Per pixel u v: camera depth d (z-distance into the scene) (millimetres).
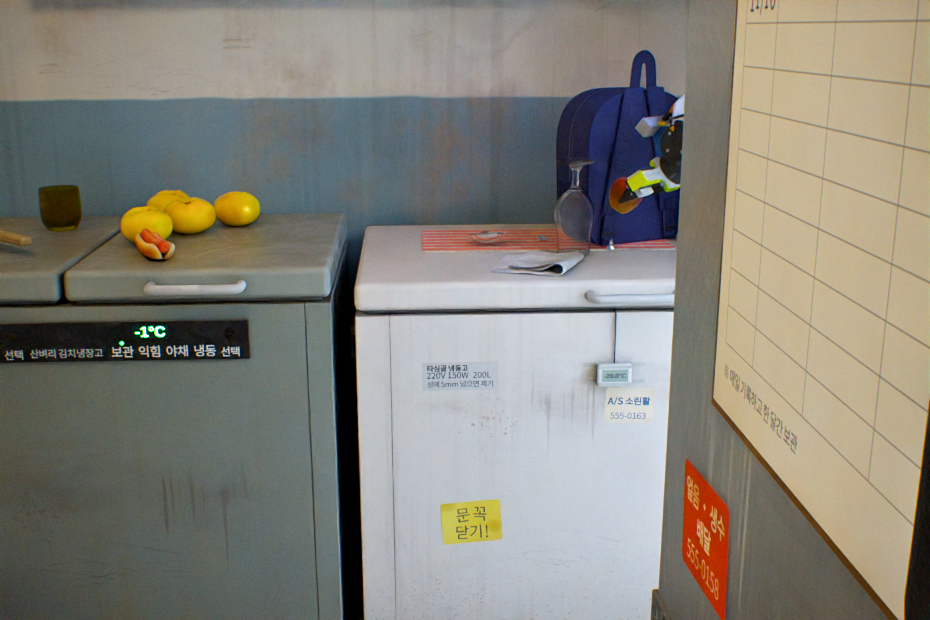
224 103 2257
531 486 1867
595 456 1859
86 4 2188
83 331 1741
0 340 1736
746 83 427
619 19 2260
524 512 1879
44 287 1722
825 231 349
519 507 1876
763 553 430
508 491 1867
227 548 1864
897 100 295
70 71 2221
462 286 1765
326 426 1815
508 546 1895
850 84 327
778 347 395
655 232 2100
